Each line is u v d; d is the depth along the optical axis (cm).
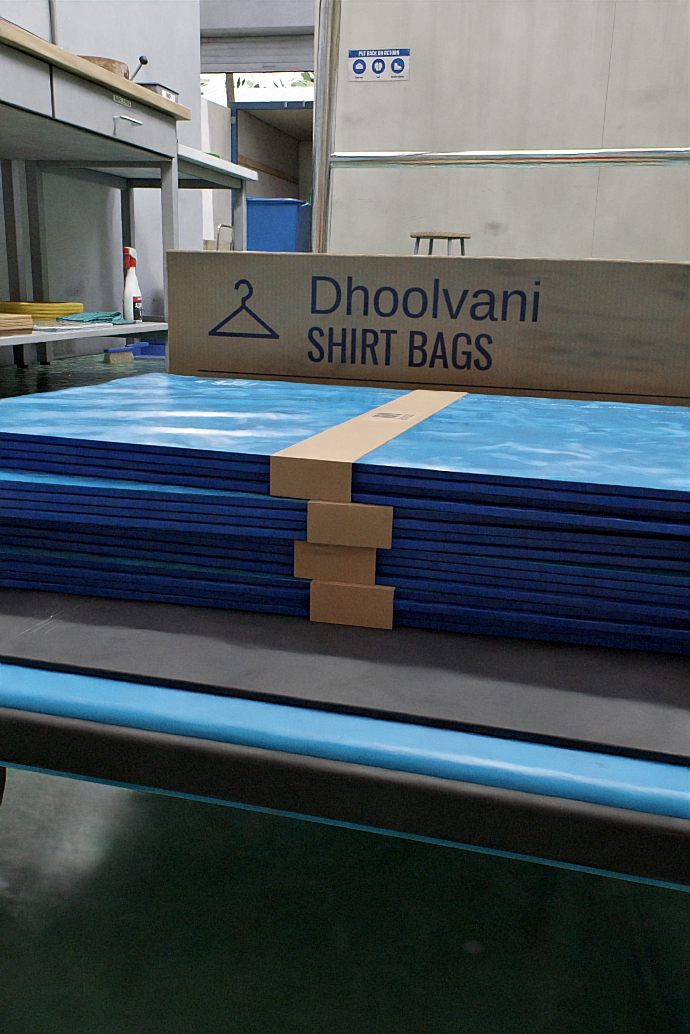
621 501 39.3
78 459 47.3
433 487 41.7
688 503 38.6
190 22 487.5
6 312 306.1
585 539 41.0
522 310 72.6
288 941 51.2
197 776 34.5
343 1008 46.7
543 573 41.7
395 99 626.7
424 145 629.1
